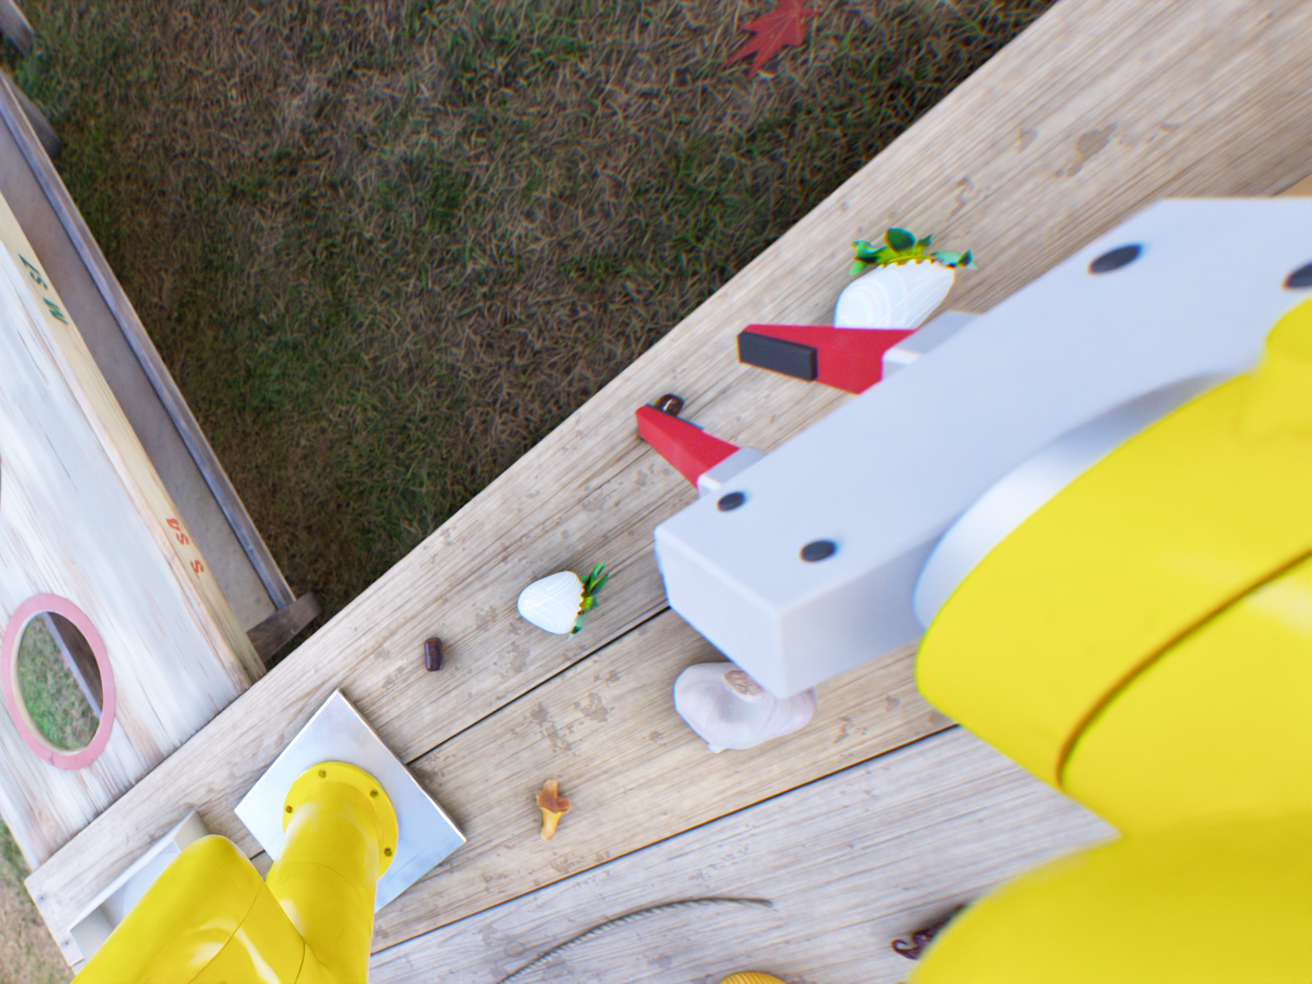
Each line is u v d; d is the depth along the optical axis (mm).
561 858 454
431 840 490
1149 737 88
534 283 907
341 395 1095
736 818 391
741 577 143
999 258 281
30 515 695
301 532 1204
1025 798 322
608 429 372
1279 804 77
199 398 1235
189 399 1250
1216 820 59
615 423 370
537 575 413
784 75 730
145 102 1138
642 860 426
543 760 443
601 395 370
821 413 324
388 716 496
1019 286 280
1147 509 89
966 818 336
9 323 637
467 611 443
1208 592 82
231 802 606
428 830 489
